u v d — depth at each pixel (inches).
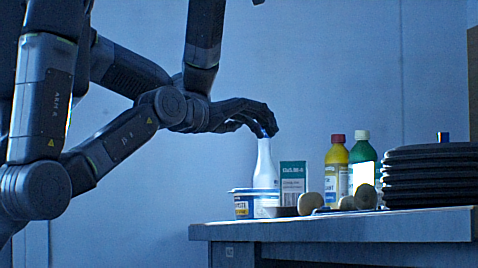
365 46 135.01
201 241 130.06
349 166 121.42
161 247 129.23
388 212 68.36
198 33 101.68
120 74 102.41
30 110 80.87
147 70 103.17
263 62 132.76
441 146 78.01
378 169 113.15
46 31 81.78
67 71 82.33
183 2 131.64
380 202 112.95
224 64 131.95
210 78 103.60
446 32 136.89
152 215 129.32
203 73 103.21
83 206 128.06
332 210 91.18
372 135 134.39
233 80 132.00
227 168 131.16
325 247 88.36
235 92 131.94
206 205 130.45
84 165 83.05
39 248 126.34
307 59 133.68
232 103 92.26
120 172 129.04
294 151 132.65
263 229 96.08
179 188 130.06
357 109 134.30
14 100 82.20
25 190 79.23
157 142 130.00
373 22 135.39
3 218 88.00
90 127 128.82
